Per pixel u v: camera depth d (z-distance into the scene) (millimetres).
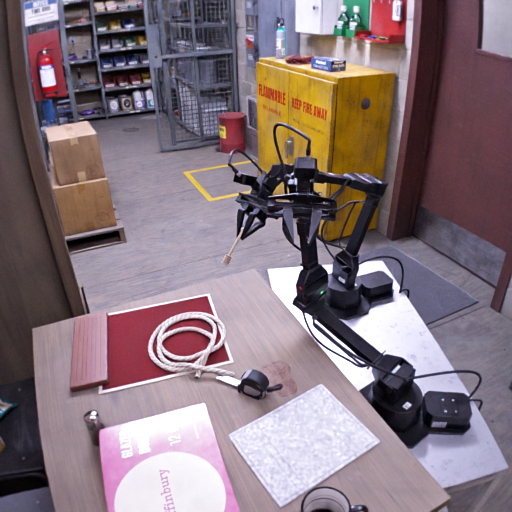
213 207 3669
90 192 2936
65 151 2777
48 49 3884
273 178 1137
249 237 3201
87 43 6205
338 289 1437
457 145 2595
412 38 2479
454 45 2406
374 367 990
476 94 2369
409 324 1403
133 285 2696
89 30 6131
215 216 3518
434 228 2934
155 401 988
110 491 722
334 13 3045
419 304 2465
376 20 2716
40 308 1413
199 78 5147
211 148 5082
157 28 4270
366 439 886
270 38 3727
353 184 1267
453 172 2675
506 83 2157
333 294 1446
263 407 968
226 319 1232
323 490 706
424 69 2545
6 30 1005
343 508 698
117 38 6227
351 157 2820
